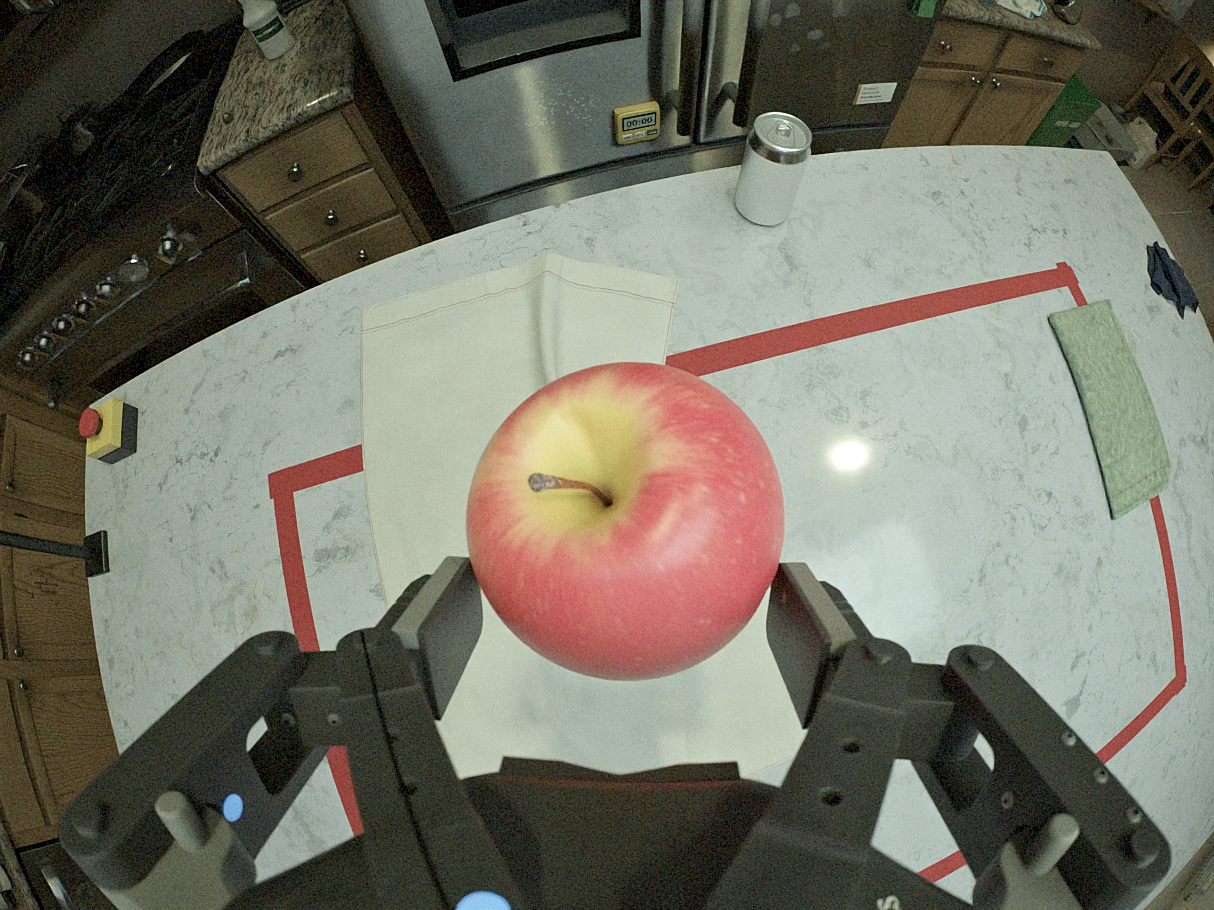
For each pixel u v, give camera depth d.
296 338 0.555
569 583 0.092
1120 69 1.327
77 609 0.990
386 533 0.486
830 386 0.495
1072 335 0.469
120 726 0.441
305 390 0.536
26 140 0.683
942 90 0.963
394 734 0.056
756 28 0.527
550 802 0.052
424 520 0.487
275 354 0.552
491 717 0.436
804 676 0.092
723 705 0.425
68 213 0.671
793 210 0.551
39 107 0.634
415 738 0.054
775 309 0.520
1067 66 0.806
